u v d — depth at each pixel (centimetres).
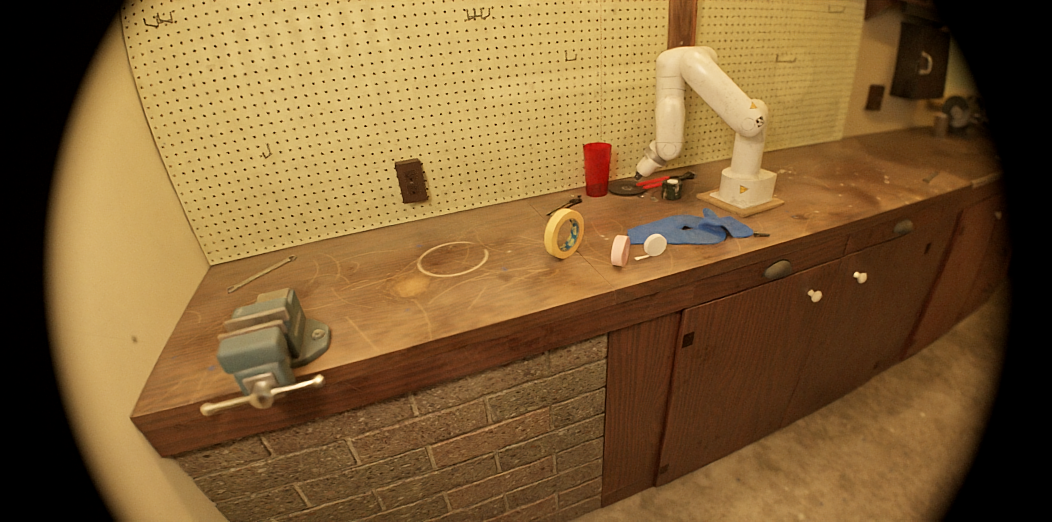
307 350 75.1
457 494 106.7
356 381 76.8
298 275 102.9
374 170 115.4
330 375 74.0
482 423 96.6
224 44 89.0
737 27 131.2
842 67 154.3
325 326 81.1
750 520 127.1
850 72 156.9
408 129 113.3
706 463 143.6
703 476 142.8
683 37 125.2
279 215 112.0
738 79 140.9
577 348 95.5
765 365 125.2
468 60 110.1
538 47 114.5
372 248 112.6
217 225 107.1
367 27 98.3
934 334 176.3
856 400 162.2
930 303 156.3
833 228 104.7
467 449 99.2
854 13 143.9
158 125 91.1
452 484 103.9
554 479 118.3
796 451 146.4
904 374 169.9
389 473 94.7
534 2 108.4
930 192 120.2
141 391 69.4
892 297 138.1
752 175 113.8
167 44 84.0
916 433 143.6
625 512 134.6
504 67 114.1
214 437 71.8
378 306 88.6
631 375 106.9
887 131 184.4
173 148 94.8
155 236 87.0
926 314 159.9
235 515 85.1
